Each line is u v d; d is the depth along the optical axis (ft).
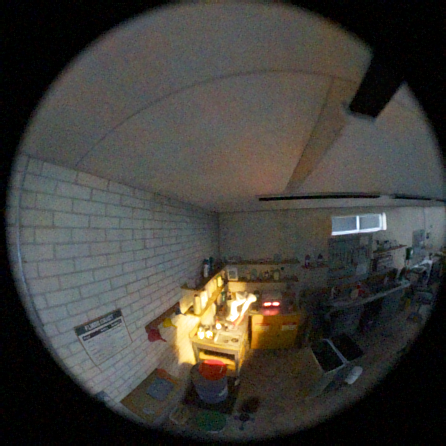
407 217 5.037
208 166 2.188
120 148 1.280
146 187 2.957
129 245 2.605
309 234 7.478
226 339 4.263
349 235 6.759
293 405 1.605
